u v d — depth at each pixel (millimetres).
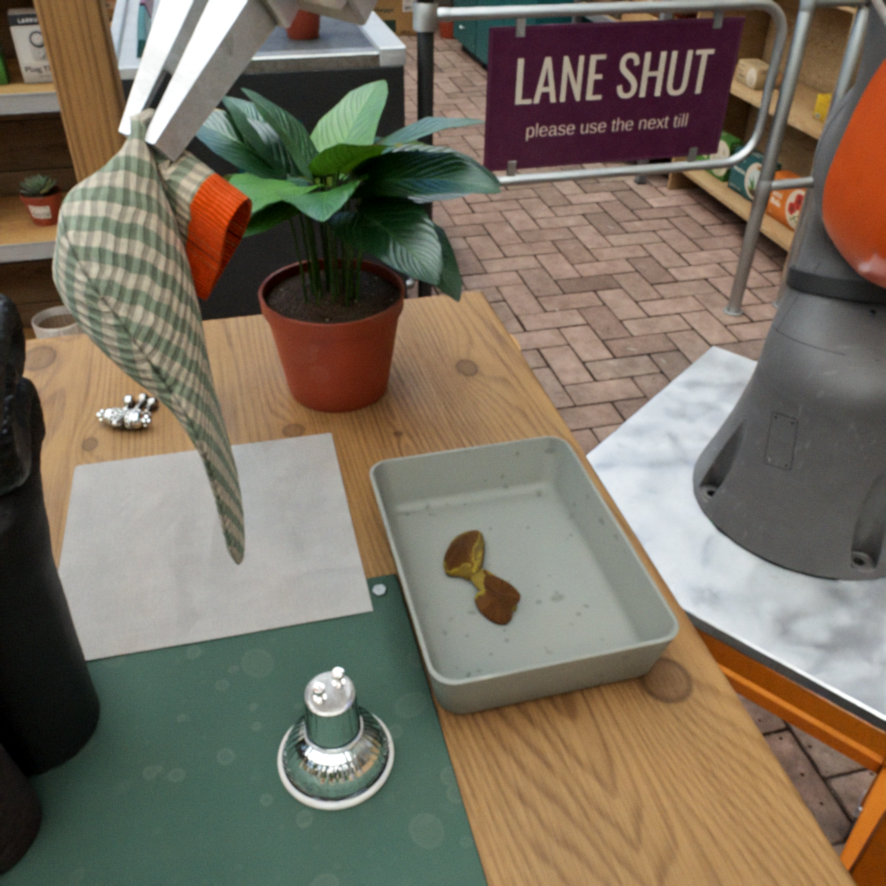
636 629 539
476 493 644
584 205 3524
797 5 3176
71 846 430
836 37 3005
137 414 706
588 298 2875
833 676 734
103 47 702
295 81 1982
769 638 766
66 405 740
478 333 850
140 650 527
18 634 410
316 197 579
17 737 441
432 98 2149
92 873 420
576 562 593
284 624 545
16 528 387
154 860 425
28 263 2270
